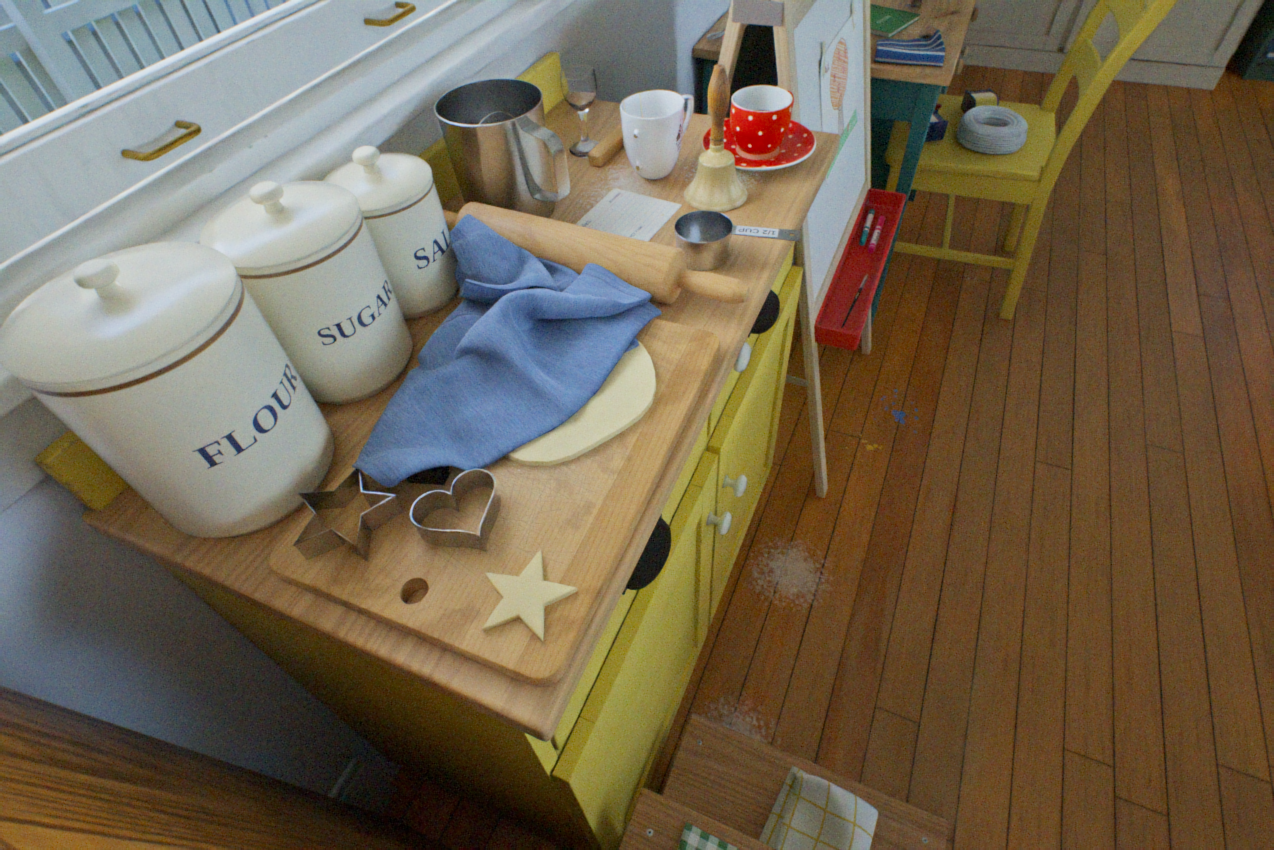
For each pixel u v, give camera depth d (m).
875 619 1.431
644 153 0.872
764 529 1.591
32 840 0.258
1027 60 3.132
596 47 1.226
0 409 0.493
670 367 0.649
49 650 0.618
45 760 0.382
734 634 1.425
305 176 0.679
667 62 1.536
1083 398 1.809
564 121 1.050
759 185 0.895
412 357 0.705
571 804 0.726
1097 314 2.026
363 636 0.502
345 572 0.519
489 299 0.686
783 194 0.878
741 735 1.075
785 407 1.843
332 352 0.609
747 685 1.354
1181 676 1.322
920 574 1.494
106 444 0.464
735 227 0.762
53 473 0.549
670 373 0.644
